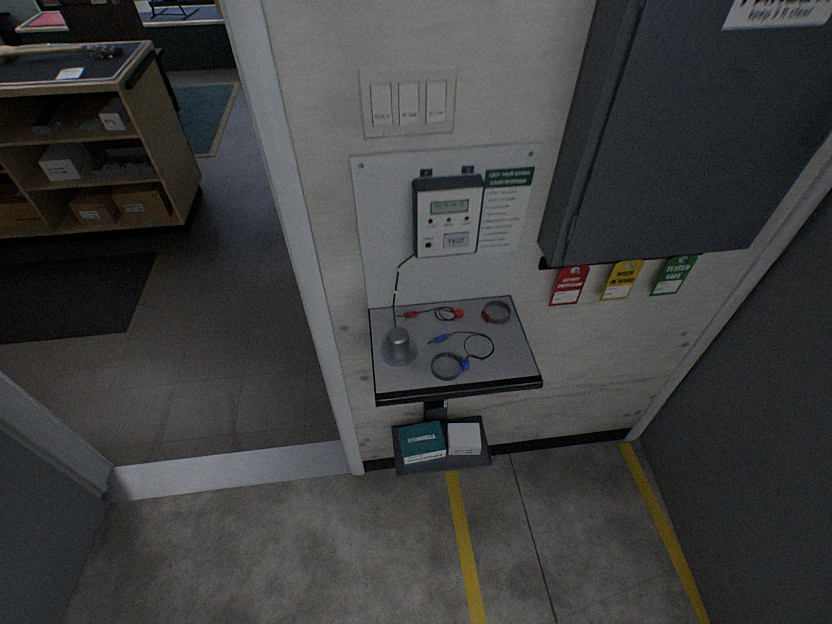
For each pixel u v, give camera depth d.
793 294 1.127
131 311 2.428
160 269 2.659
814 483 1.079
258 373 2.155
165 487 1.788
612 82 0.685
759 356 1.241
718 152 0.791
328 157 0.813
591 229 0.886
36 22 4.441
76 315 2.411
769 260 1.159
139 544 1.649
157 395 2.076
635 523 1.688
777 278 1.175
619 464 1.842
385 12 0.659
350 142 0.798
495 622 1.483
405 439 1.370
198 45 4.613
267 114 0.731
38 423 1.482
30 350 2.257
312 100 0.737
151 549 1.637
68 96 2.676
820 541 1.066
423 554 1.621
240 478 1.811
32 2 4.619
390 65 0.713
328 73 0.710
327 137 0.786
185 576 1.578
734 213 0.903
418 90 0.745
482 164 0.849
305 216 0.883
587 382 1.529
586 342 1.352
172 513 1.722
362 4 0.648
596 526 1.682
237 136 3.773
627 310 1.261
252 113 0.740
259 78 0.690
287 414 2.005
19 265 2.685
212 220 2.982
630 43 0.646
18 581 1.332
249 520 1.703
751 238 0.963
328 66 0.702
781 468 1.175
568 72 0.756
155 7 4.797
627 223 0.886
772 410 1.200
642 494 1.760
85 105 2.610
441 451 1.351
